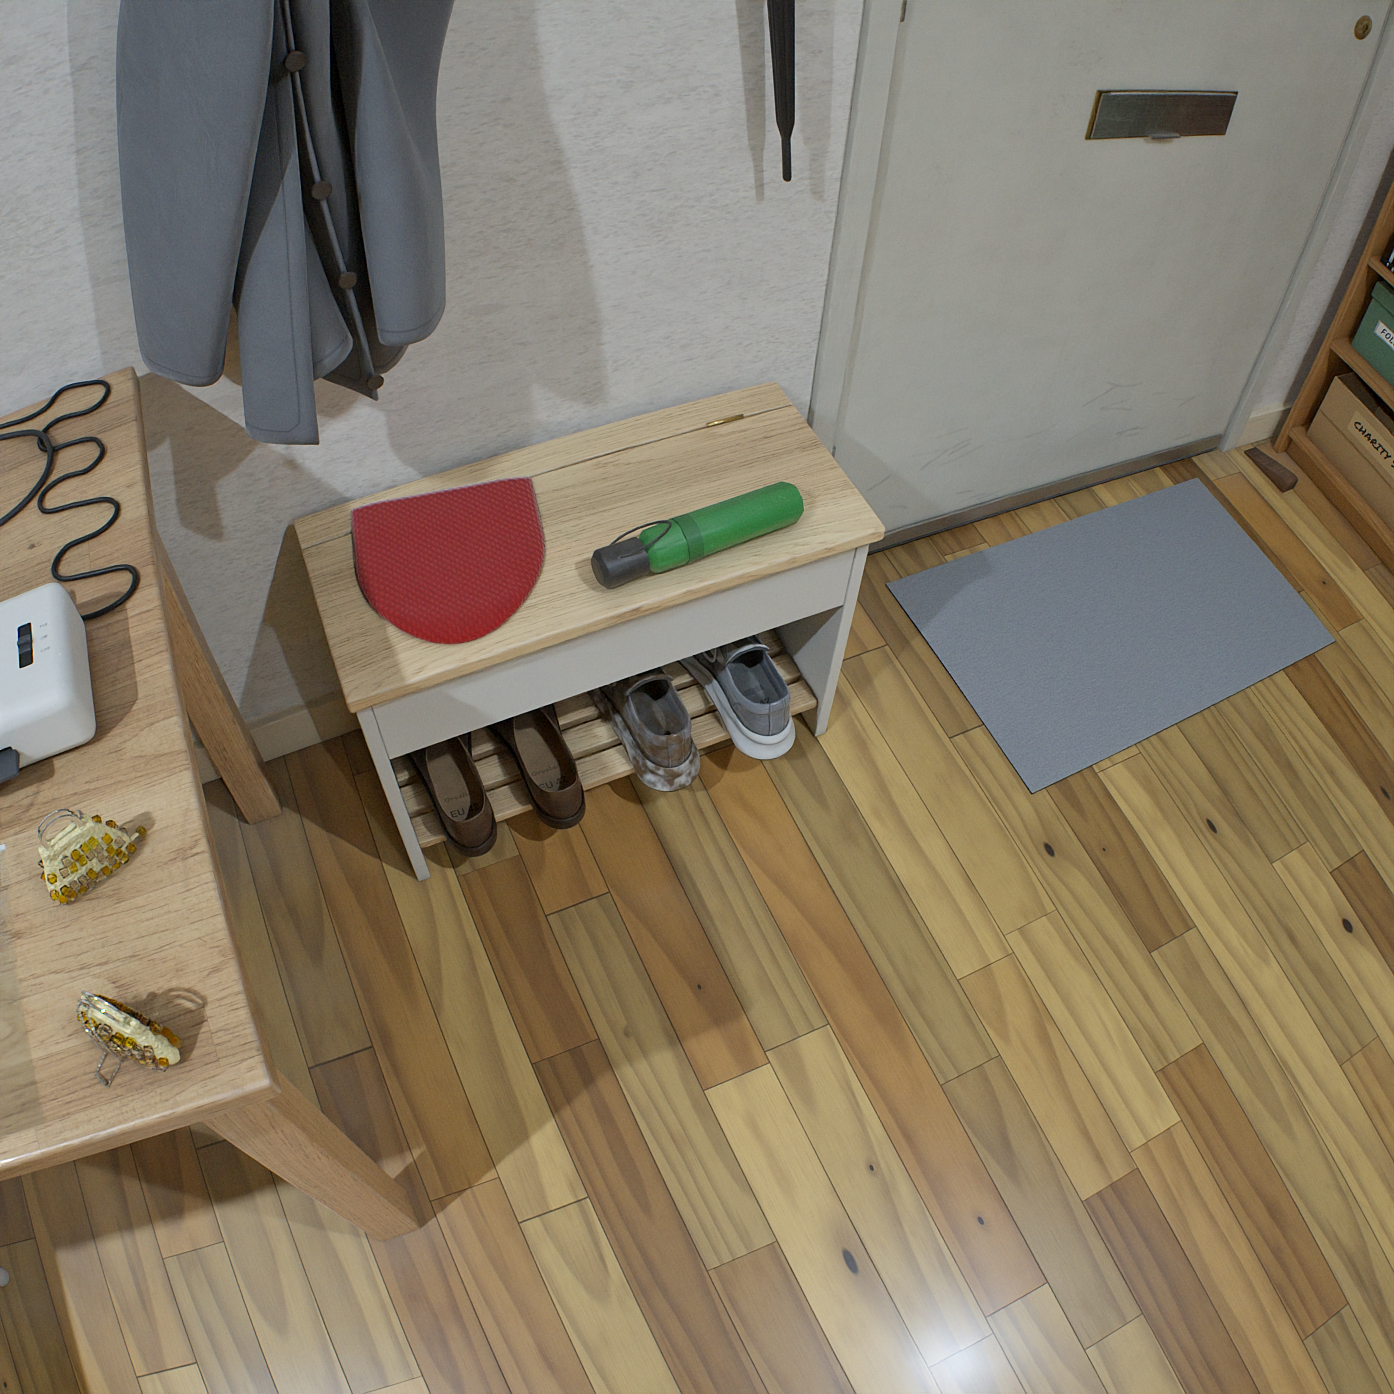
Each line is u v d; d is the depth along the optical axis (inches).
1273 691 69.24
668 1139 52.45
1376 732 67.74
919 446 67.21
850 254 51.82
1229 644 71.01
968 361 62.67
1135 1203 50.64
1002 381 65.39
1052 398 68.78
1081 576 73.58
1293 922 59.73
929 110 46.87
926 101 46.37
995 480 73.48
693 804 63.03
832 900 60.05
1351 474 77.07
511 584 47.89
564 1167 51.40
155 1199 48.51
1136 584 73.54
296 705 61.41
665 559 47.75
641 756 59.14
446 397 49.57
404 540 49.14
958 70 45.43
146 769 29.41
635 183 44.48
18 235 33.31
